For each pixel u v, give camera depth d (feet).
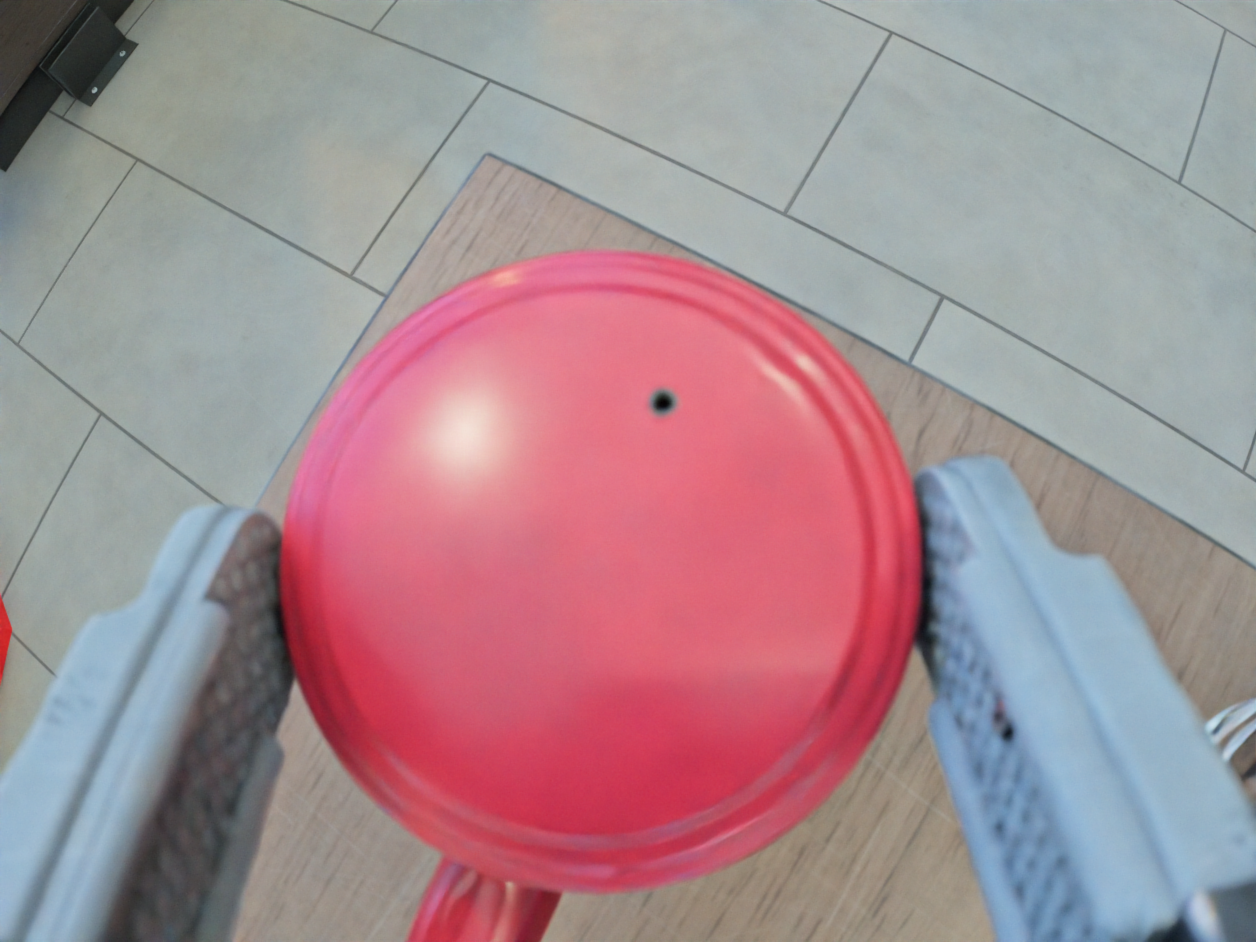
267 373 3.524
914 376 0.734
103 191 3.838
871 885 0.645
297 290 3.595
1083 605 0.295
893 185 3.457
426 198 3.633
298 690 0.722
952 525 0.355
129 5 4.117
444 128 3.704
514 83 3.724
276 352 3.541
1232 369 3.156
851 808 0.661
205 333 3.596
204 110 3.876
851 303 3.361
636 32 3.730
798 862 0.655
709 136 3.577
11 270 3.804
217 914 0.293
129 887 0.235
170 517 3.426
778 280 3.408
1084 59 3.522
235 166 3.777
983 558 0.327
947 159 3.463
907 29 3.622
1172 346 3.203
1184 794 0.223
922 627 0.406
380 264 3.583
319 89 3.825
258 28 3.960
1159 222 3.322
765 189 3.500
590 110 3.656
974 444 0.716
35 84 3.849
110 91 3.987
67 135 3.956
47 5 3.594
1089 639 0.281
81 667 0.297
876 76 3.578
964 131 3.486
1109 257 3.308
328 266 3.606
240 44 3.949
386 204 3.645
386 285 3.559
